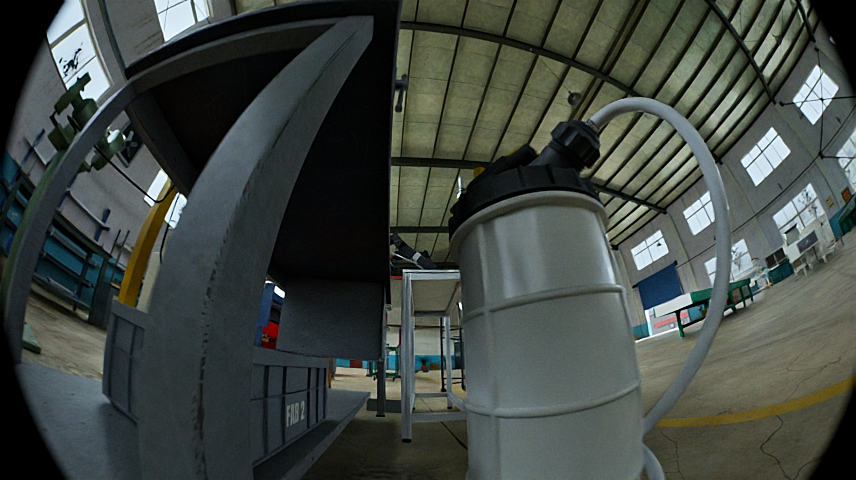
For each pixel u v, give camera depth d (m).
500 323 0.265
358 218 0.783
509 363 0.238
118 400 0.109
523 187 0.300
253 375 0.264
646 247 15.632
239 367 0.082
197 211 0.084
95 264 1.387
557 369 0.208
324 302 1.226
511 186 0.320
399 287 20.117
